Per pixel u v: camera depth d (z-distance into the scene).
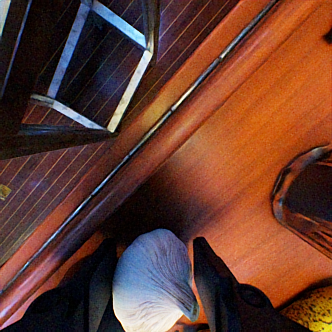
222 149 0.102
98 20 0.602
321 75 0.093
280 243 0.131
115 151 0.115
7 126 0.172
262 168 0.108
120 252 0.121
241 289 0.057
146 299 0.072
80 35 0.559
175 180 0.106
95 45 0.679
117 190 0.074
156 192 0.108
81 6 0.531
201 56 0.101
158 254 0.084
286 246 0.132
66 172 0.839
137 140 0.114
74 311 0.052
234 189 0.112
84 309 0.058
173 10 0.662
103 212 0.076
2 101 0.152
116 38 0.677
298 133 0.102
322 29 0.085
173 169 0.104
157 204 0.111
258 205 0.117
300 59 0.089
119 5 0.644
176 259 0.087
